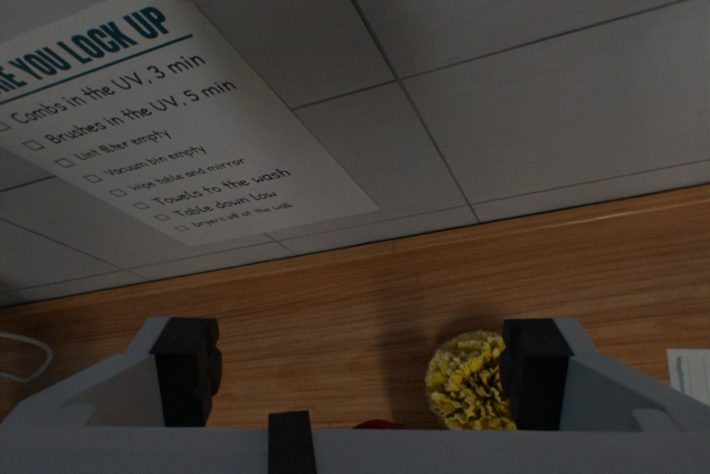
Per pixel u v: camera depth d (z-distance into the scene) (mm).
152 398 115
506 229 549
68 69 344
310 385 636
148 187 484
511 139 428
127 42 324
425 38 328
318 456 74
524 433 79
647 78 365
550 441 77
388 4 304
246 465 73
